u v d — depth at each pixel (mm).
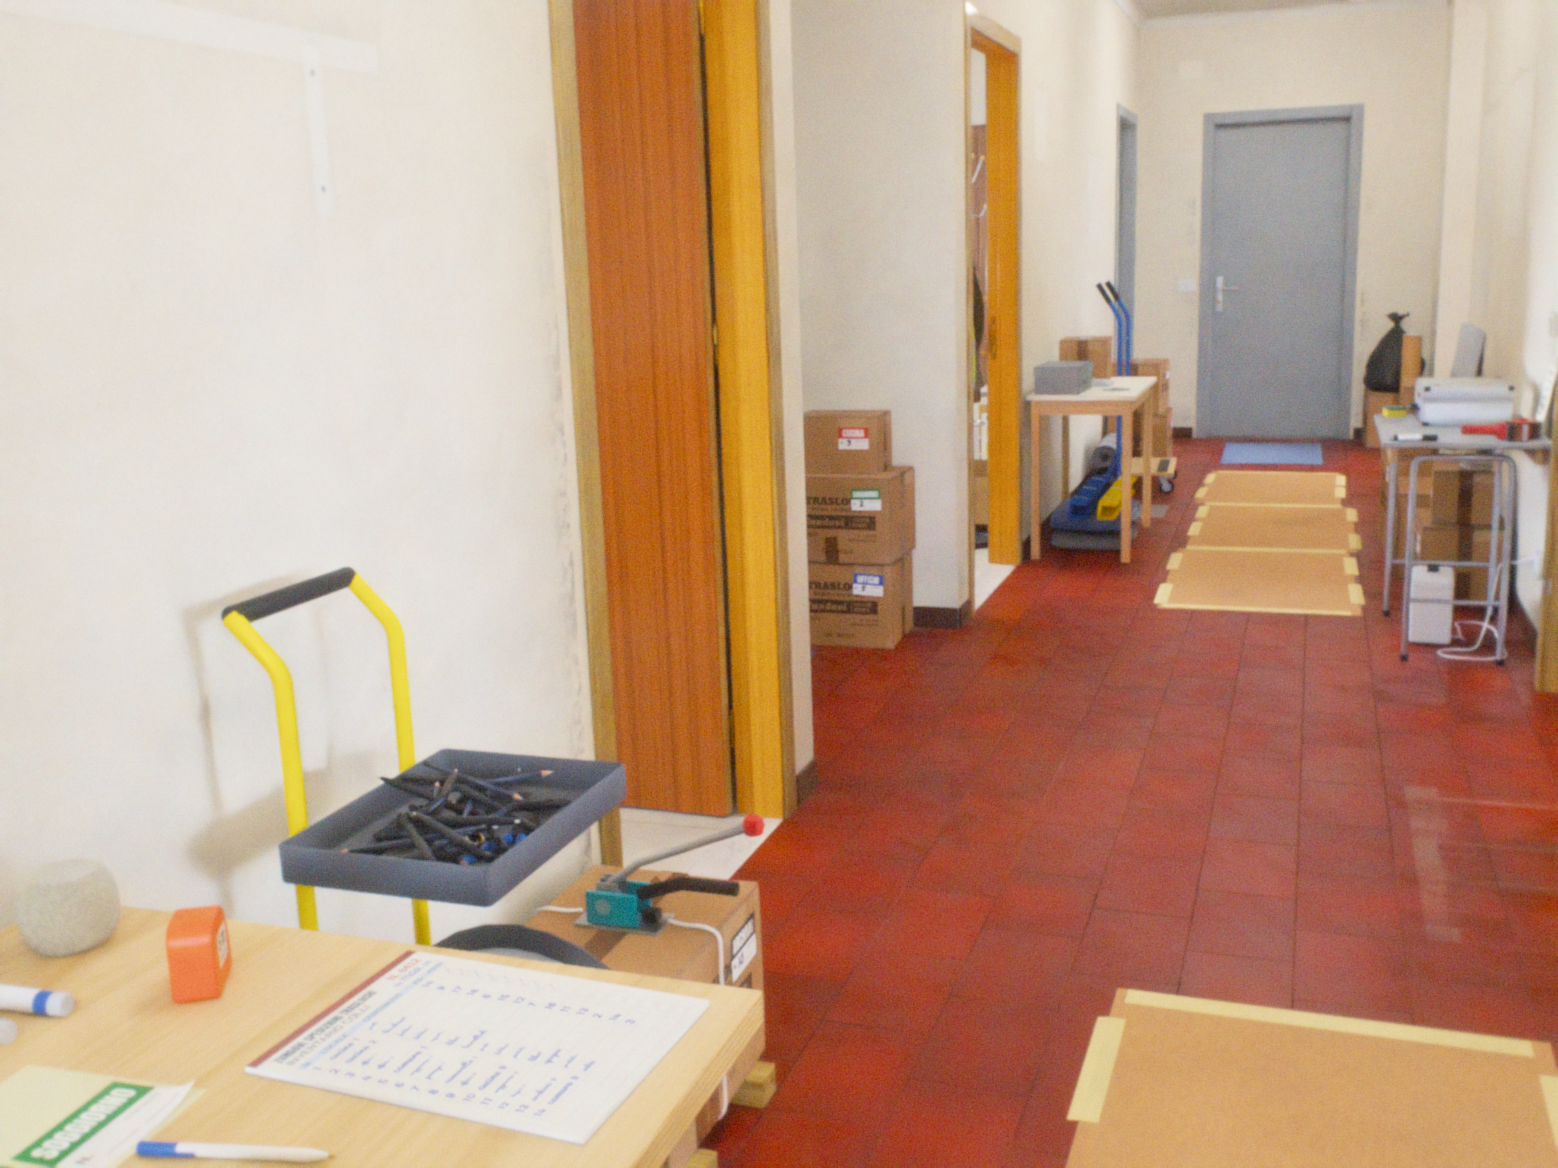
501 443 2350
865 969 2916
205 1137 1078
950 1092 2481
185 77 1669
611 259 3512
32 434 1488
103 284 1568
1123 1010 2721
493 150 2295
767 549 3567
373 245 2013
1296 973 2841
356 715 2016
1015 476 6483
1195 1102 2423
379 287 2029
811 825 3659
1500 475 5248
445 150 2169
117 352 1590
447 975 1299
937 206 5209
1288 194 10126
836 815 3718
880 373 5397
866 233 5309
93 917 1372
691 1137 2236
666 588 3639
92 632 1571
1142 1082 2486
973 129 8846
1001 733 4301
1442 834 3473
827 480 5198
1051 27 6890
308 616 1911
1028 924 3085
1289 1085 2462
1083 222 8043
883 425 5256
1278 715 4378
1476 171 9196
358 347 1990
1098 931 3043
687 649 3653
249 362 1787
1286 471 8926
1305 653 5019
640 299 3507
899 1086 2504
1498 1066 2497
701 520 3568
